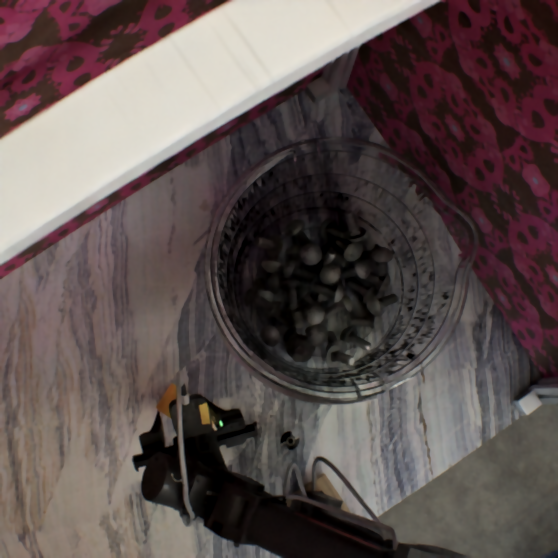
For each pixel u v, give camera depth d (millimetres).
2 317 1227
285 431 1221
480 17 783
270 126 1278
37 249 1216
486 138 944
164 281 1243
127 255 1246
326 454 1219
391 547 915
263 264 1223
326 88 1261
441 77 955
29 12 620
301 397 1041
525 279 1085
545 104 772
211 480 991
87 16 684
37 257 1241
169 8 763
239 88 291
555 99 748
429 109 1047
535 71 751
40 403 1213
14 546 1184
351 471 1217
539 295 1071
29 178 284
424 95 1034
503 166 947
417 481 1218
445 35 877
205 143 1243
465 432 1229
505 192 985
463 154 1035
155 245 1249
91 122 288
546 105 771
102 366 1224
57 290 1235
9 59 669
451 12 831
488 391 1238
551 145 810
